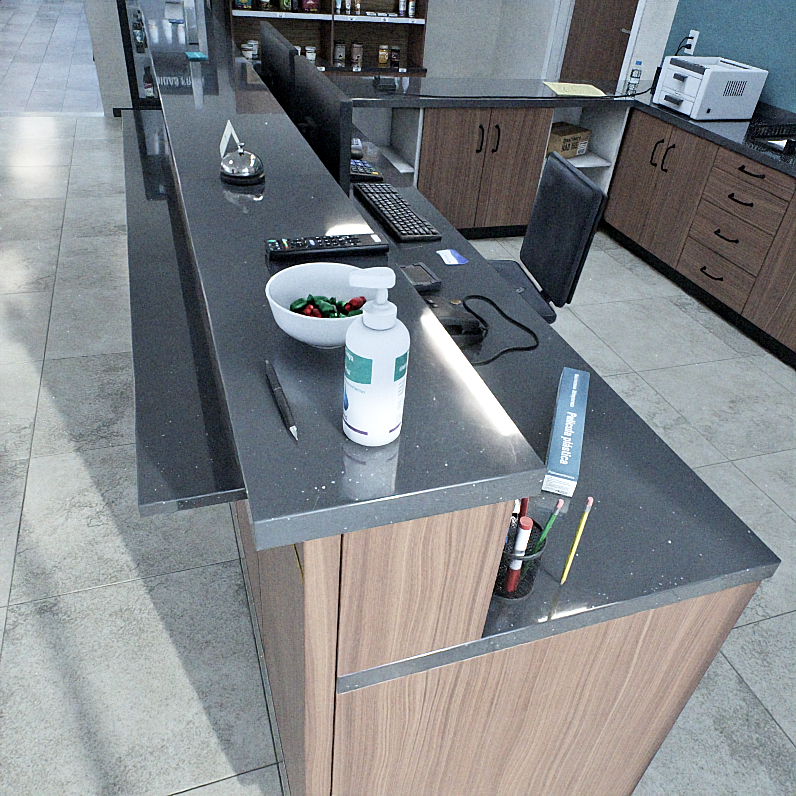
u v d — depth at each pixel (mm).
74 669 1649
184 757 1503
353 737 928
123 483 2166
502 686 985
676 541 1057
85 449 2280
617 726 1226
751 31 3576
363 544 694
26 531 1979
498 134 3570
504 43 5964
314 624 756
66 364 2665
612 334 3213
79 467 2209
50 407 2444
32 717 1549
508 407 1310
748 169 3114
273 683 1318
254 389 756
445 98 3414
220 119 1625
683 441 2579
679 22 4034
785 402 2855
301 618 764
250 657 1710
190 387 1396
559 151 3890
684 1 3979
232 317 879
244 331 854
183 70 2014
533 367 1434
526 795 1282
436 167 3608
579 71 5183
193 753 1511
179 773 1476
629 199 3917
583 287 3604
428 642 847
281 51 2085
